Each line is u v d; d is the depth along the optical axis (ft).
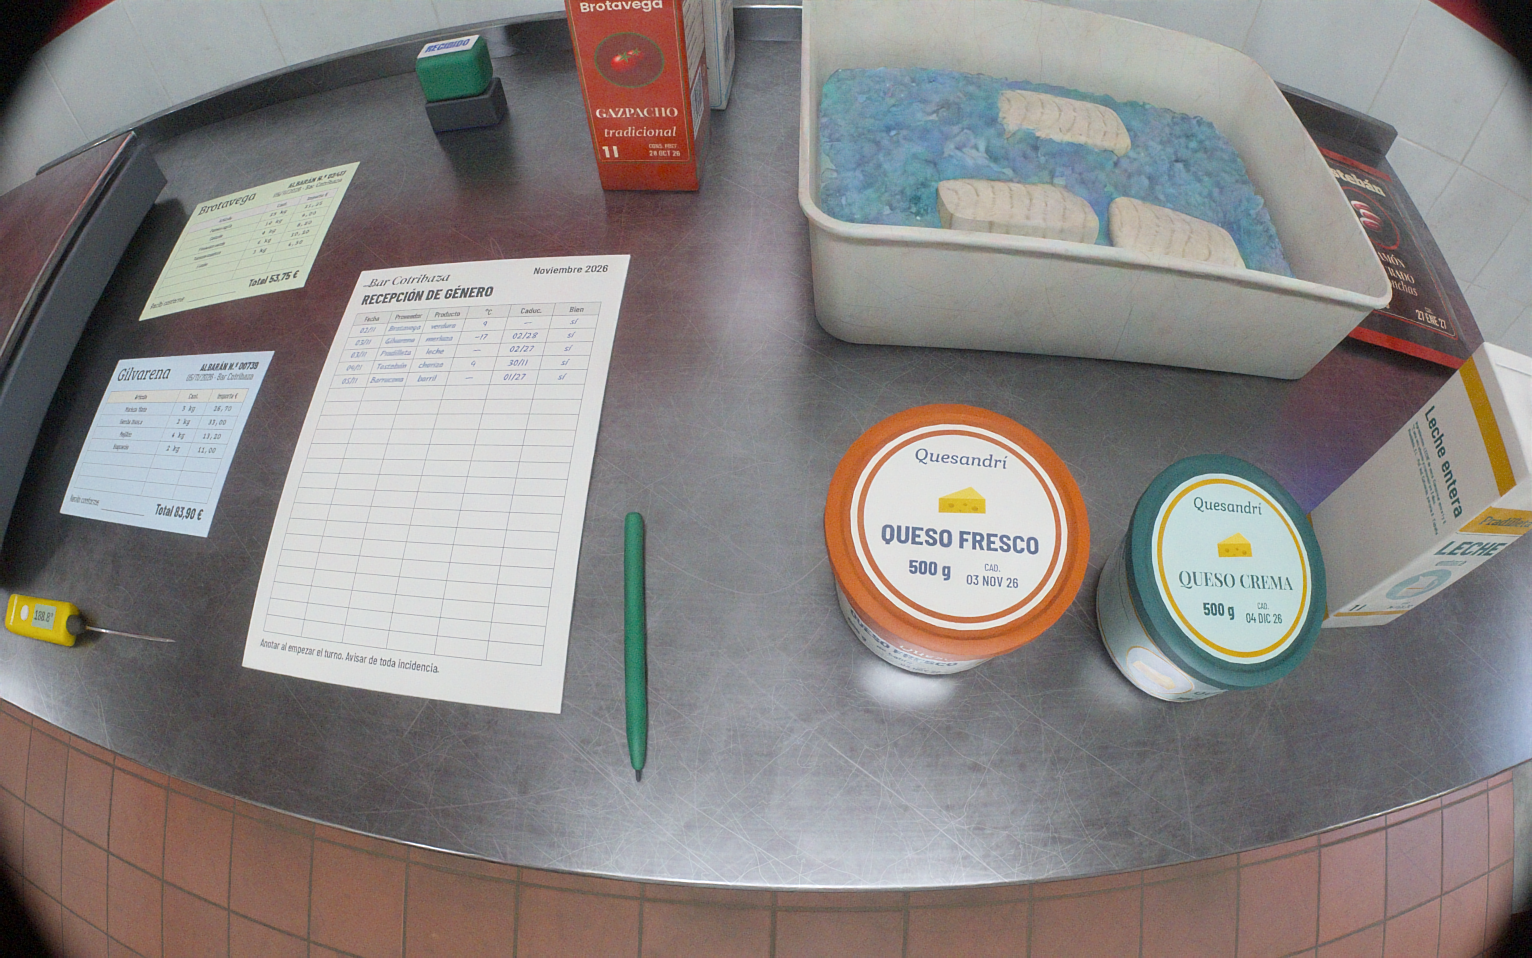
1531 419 0.707
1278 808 1.115
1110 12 1.904
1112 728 1.206
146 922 3.129
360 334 1.579
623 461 1.437
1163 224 1.477
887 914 3.479
